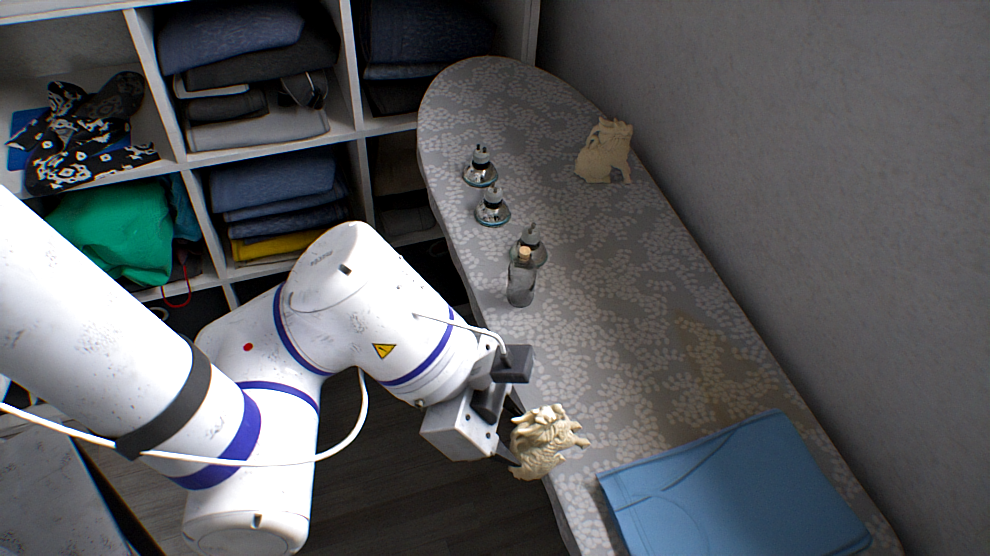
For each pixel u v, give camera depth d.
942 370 0.813
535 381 1.010
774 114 0.983
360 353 0.681
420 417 1.988
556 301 1.098
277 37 1.379
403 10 1.500
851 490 0.930
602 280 1.127
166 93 1.416
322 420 1.971
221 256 1.730
